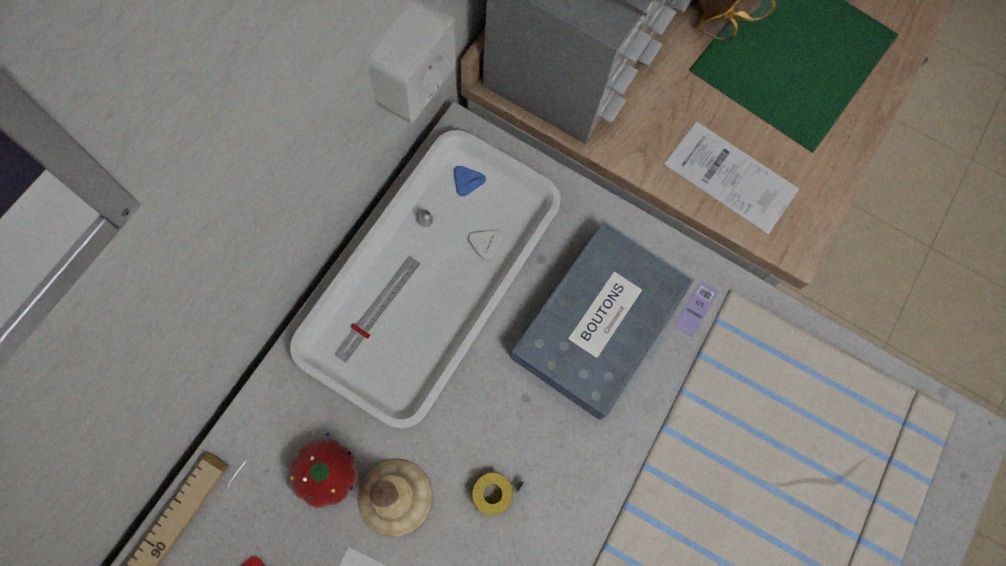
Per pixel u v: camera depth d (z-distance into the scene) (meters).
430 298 0.913
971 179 2.020
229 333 0.798
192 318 0.703
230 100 0.565
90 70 0.426
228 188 0.633
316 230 0.860
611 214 0.961
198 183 0.588
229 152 0.604
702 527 0.848
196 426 0.857
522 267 0.934
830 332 0.927
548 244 0.945
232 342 0.818
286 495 0.839
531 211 0.954
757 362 0.909
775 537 0.848
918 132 2.056
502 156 0.951
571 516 0.846
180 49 0.484
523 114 0.999
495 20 0.867
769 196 0.979
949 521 0.864
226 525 0.827
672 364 0.905
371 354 0.889
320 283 0.916
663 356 0.908
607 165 0.982
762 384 0.901
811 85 1.033
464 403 0.879
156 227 0.569
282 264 0.825
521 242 0.939
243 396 0.870
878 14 1.075
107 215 0.486
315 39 0.628
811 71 1.040
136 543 0.817
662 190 0.975
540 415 0.879
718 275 0.943
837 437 0.886
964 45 2.150
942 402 0.906
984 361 1.866
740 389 0.898
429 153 0.948
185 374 0.756
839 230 1.956
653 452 0.871
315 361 0.880
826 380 0.906
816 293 1.900
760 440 0.881
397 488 0.789
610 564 0.831
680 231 1.014
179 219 0.591
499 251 0.936
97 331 0.574
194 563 0.814
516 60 0.912
